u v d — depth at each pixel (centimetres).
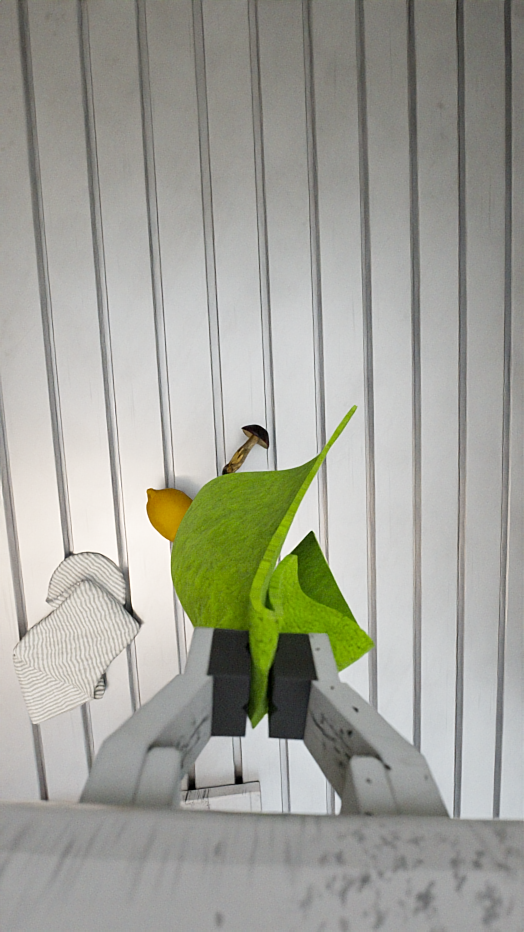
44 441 39.1
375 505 43.4
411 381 42.5
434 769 47.4
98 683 41.0
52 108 36.3
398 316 41.6
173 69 37.1
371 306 41.3
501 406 43.8
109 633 39.8
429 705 46.5
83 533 40.4
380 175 40.0
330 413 41.9
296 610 11.4
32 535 39.9
